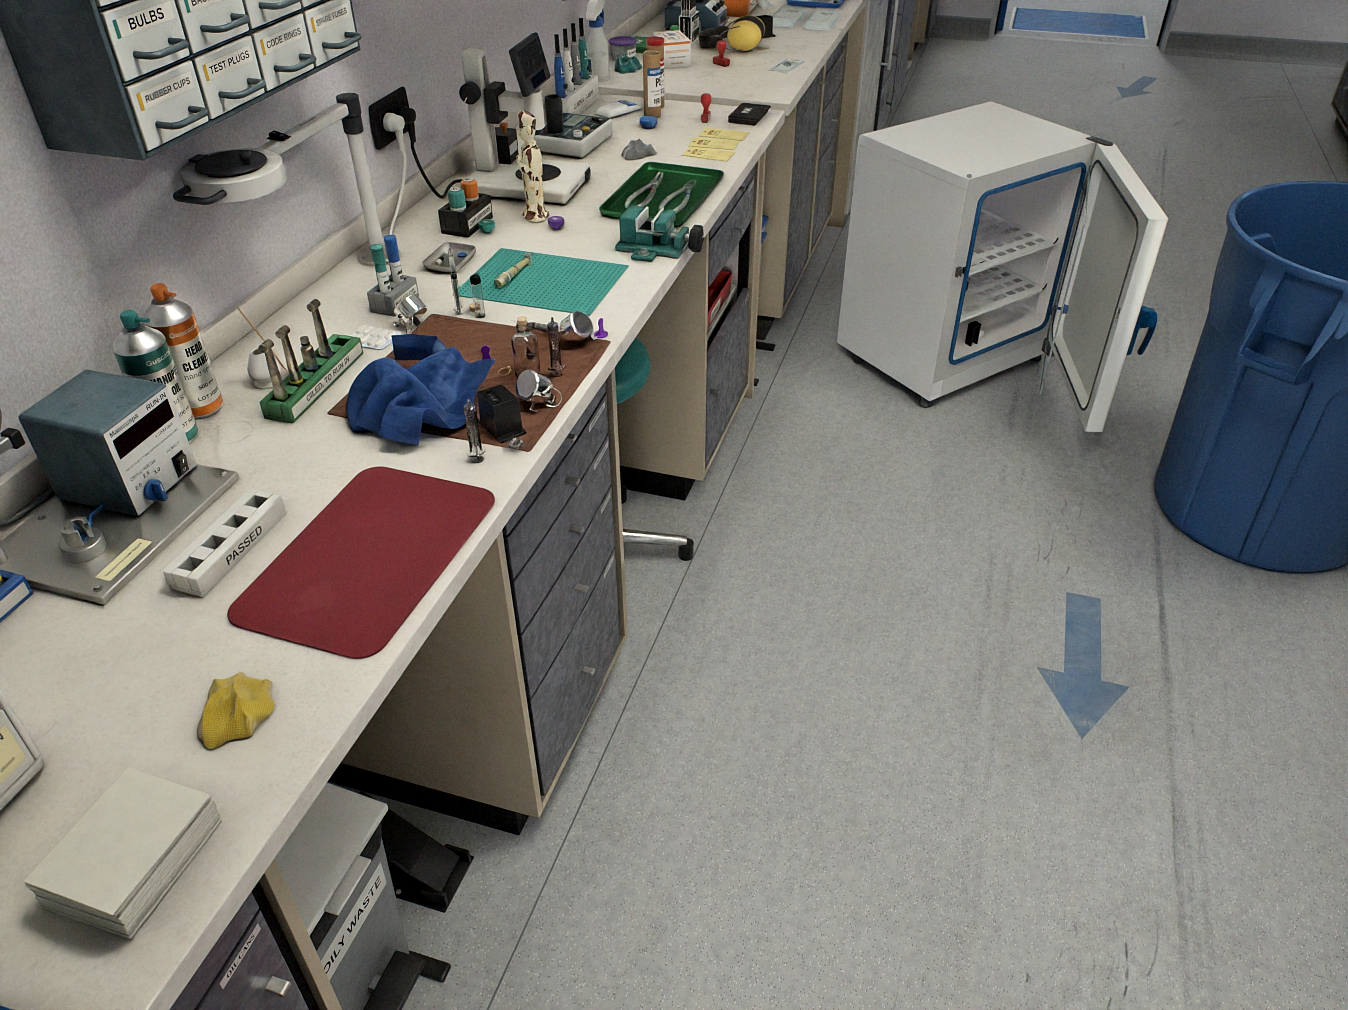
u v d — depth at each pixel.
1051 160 2.829
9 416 1.324
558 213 2.090
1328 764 2.110
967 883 1.907
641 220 1.934
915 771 2.104
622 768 2.115
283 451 1.448
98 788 1.008
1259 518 2.470
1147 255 2.539
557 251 1.951
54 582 1.222
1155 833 1.987
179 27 1.277
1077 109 5.318
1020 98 5.464
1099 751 2.139
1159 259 3.943
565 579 1.816
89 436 1.242
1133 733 2.175
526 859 1.953
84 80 1.220
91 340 1.426
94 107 1.239
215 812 0.965
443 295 1.814
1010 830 1.994
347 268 1.900
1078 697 2.252
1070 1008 1.727
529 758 1.817
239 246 1.676
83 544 1.246
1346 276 2.601
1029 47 6.216
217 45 1.347
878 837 1.984
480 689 1.735
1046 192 3.055
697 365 2.523
